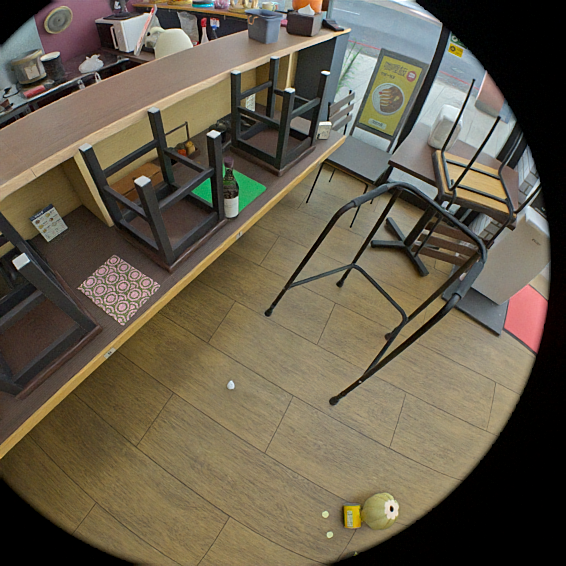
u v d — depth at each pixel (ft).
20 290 2.871
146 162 4.206
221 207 3.460
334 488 3.813
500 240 4.656
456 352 4.972
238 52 4.162
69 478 3.849
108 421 4.394
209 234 3.526
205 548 3.360
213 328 5.361
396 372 4.815
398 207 7.282
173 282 3.227
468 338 5.123
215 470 4.004
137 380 4.800
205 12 6.654
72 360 2.695
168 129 4.509
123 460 4.058
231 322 5.429
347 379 4.779
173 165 4.336
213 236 3.630
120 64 7.064
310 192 7.070
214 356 5.049
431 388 4.614
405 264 6.196
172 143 4.750
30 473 3.820
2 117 5.582
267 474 3.964
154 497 3.767
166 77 3.570
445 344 5.078
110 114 2.981
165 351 5.105
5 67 6.191
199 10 6.600
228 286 5.900
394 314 5.484
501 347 4.959
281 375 4.845
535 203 3.700
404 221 6.981
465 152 4.711
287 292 5.807
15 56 6.222
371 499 3.429
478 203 3.701
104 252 3.490
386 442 4.155
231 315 5.515
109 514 3.584
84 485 3.807
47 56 6.036
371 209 7.228
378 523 3.108
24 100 5.854
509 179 4.304
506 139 4.786
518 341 4.986
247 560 3.249
